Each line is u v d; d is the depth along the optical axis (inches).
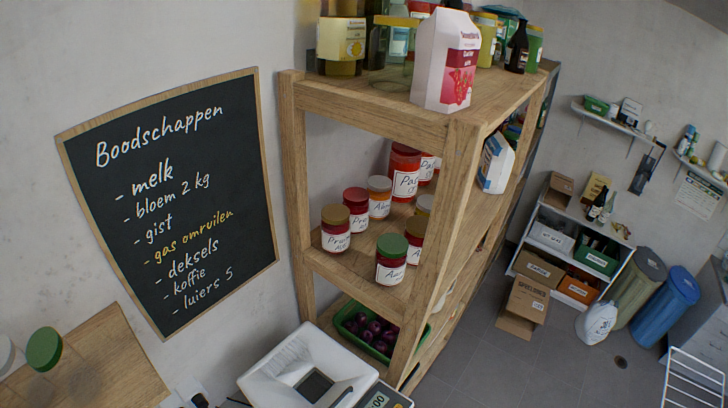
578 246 82.43
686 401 48.81
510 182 44.13
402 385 49.28
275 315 35.27
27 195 10.45
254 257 27.86
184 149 18.16
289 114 22.67
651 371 62.39
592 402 59.54
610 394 60.12
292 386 25.41
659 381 58.54
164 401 23.30
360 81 21.73
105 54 11.78
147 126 15.39
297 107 22.01
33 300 11.70
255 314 32.00
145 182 16.62
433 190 40.94
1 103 7.65
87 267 14.97
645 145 65.60
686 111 52.30
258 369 26.22
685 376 56.29
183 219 20.07
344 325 40.23
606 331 69.76
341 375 26.55
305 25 22.15
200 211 21.09
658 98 57.48
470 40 15.26
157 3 12.78
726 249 51.93
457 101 17.21
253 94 20.85
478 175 43.76
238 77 19.24
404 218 35.81
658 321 65.02
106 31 11.21
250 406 32.70
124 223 16.21
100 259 15.71
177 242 20.27
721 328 43.58
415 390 68.29
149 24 13.06
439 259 19.70
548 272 90.41
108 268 16.39
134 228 16.94
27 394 9.41
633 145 68.39
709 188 53.32
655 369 62.51
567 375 68.00
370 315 43.58
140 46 13.27
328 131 30.10
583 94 73.27
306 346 28.85
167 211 18.73
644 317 71.02
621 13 54.49
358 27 20.12
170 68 15.45
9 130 8.54
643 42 53.90
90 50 10.95
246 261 27.17
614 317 68.86
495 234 53.44
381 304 26.20
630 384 60.95
